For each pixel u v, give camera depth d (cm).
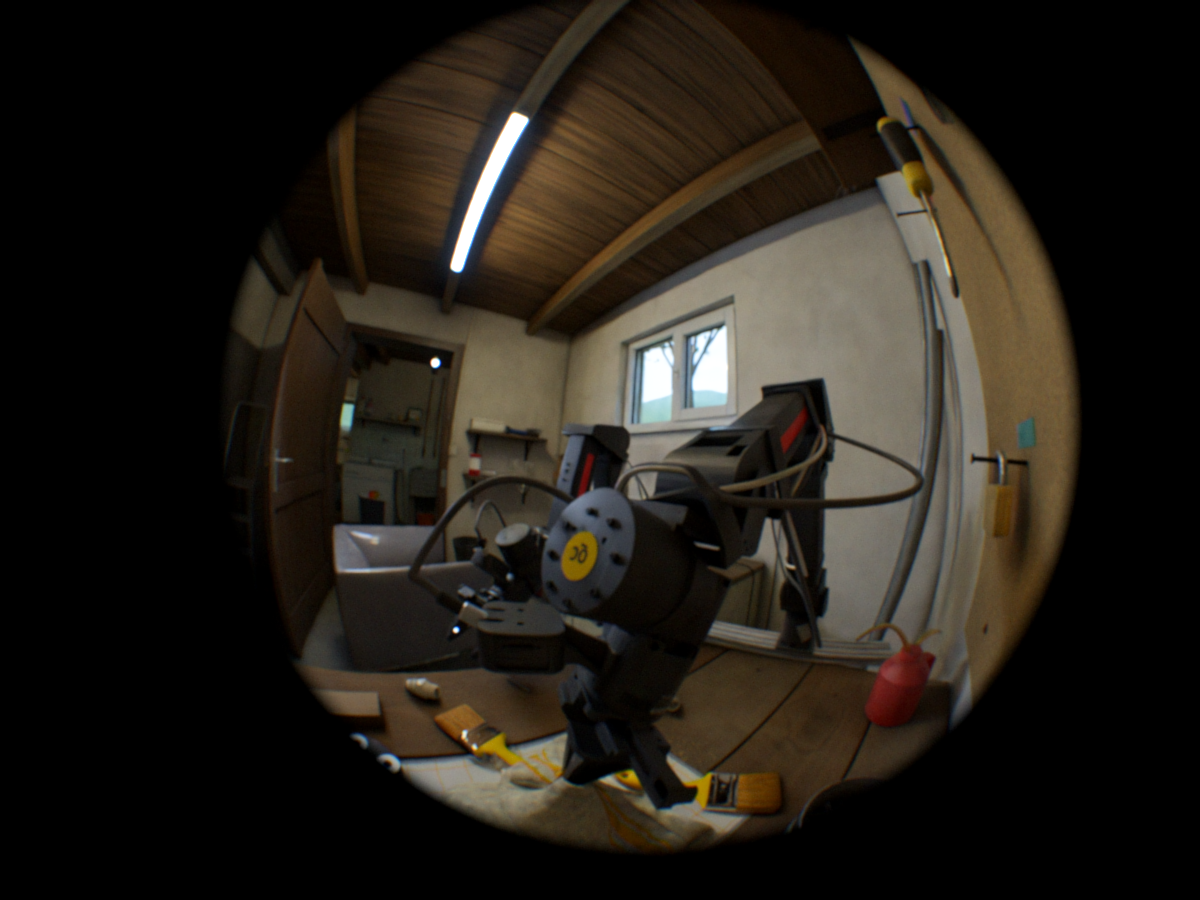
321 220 84.1
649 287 205.8
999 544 13.5
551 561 13.3
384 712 15.1
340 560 65.7
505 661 11.1
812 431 31.4
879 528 83.2
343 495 250.7
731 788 13.9
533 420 263.3
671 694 13.1
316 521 114.0
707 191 103.6
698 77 58.2
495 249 157.8
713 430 24.3
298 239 86.2
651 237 137.0
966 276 18.2
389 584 73.6
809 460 20.0
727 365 152.9
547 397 274.1
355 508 260.3
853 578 86.0
